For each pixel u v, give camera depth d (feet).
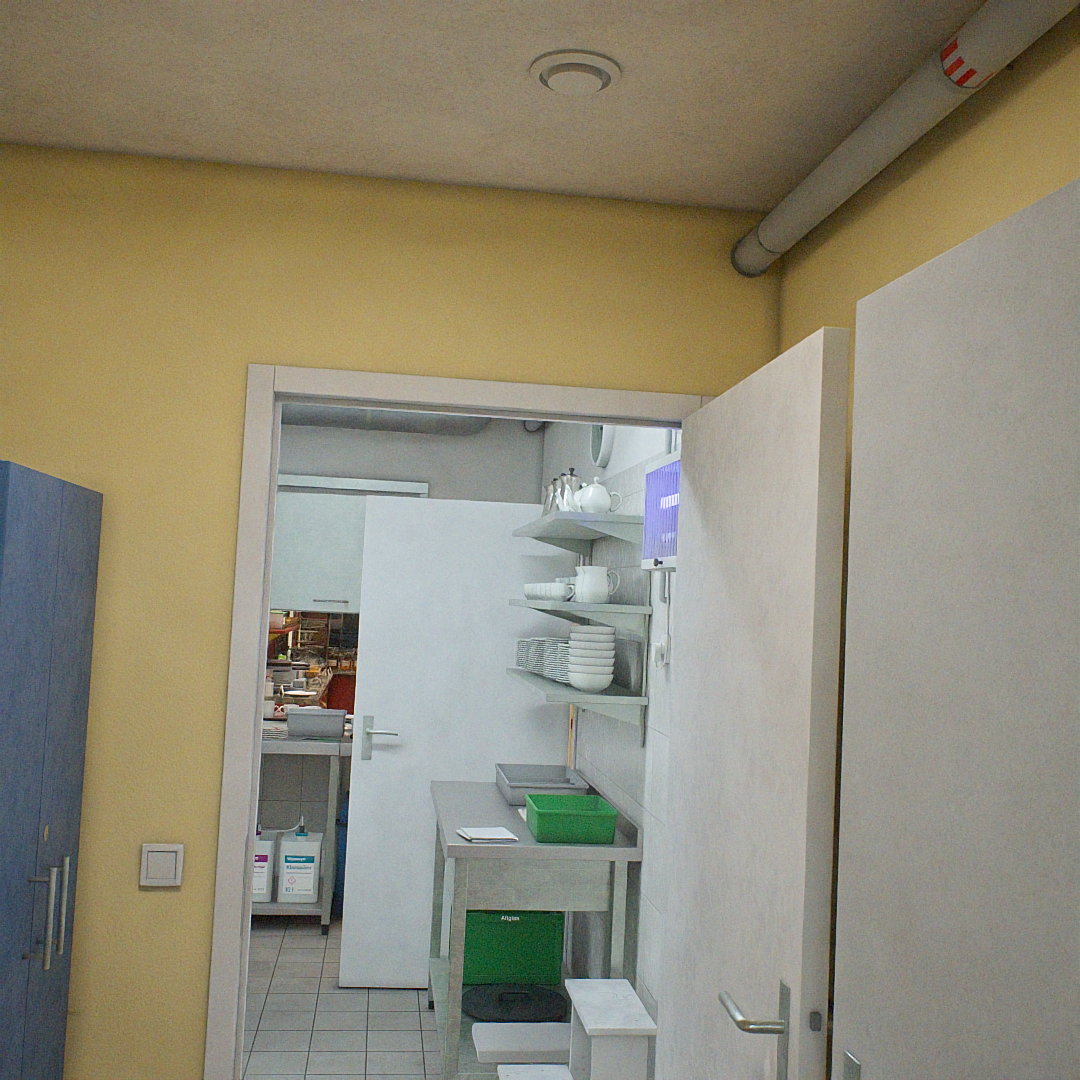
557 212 8.311
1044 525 3.484
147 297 7.913
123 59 6.492
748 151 7.374
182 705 7.810
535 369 8.234
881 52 5.991
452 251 8.199
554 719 16.190
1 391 7.760
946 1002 3.875
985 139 5.605
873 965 4.400
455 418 19.705
